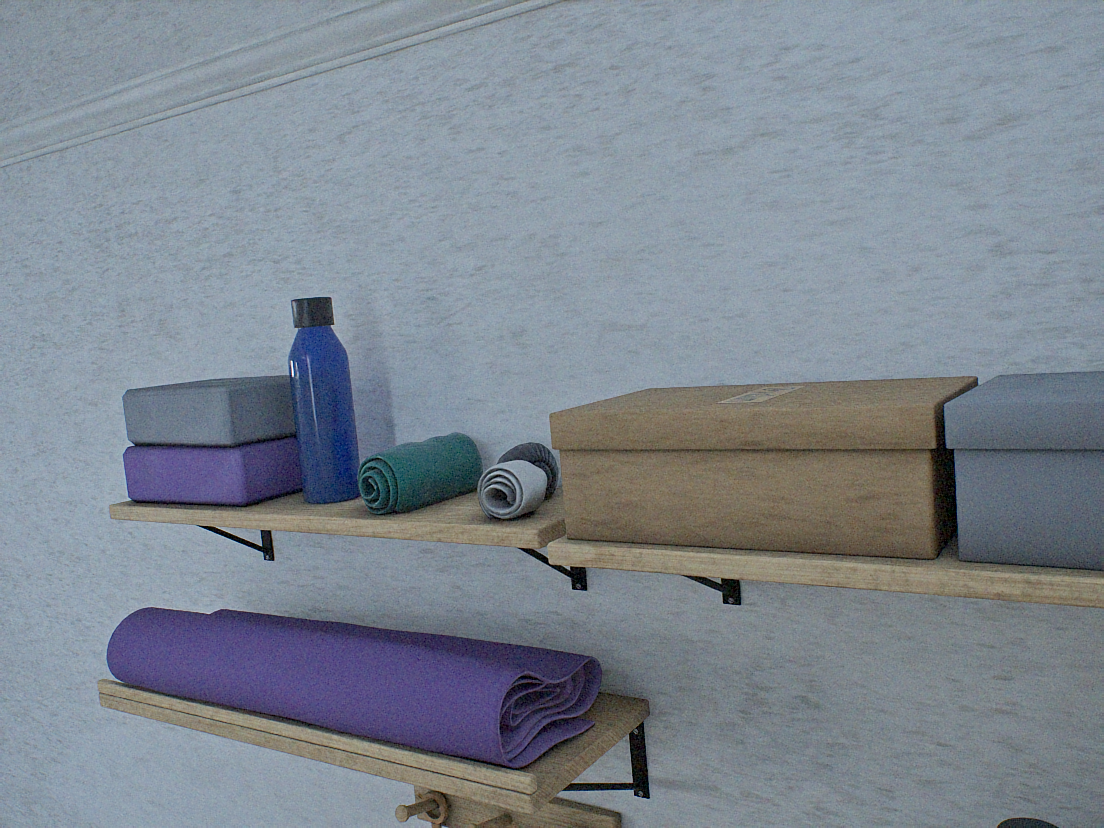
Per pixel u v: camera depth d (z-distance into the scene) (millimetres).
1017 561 672
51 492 1719
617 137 1029
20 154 1619
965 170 852
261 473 1199
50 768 1851
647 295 1035
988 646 896
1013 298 845
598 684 1084
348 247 1258
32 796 1904
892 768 961
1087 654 852
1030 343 843
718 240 984
